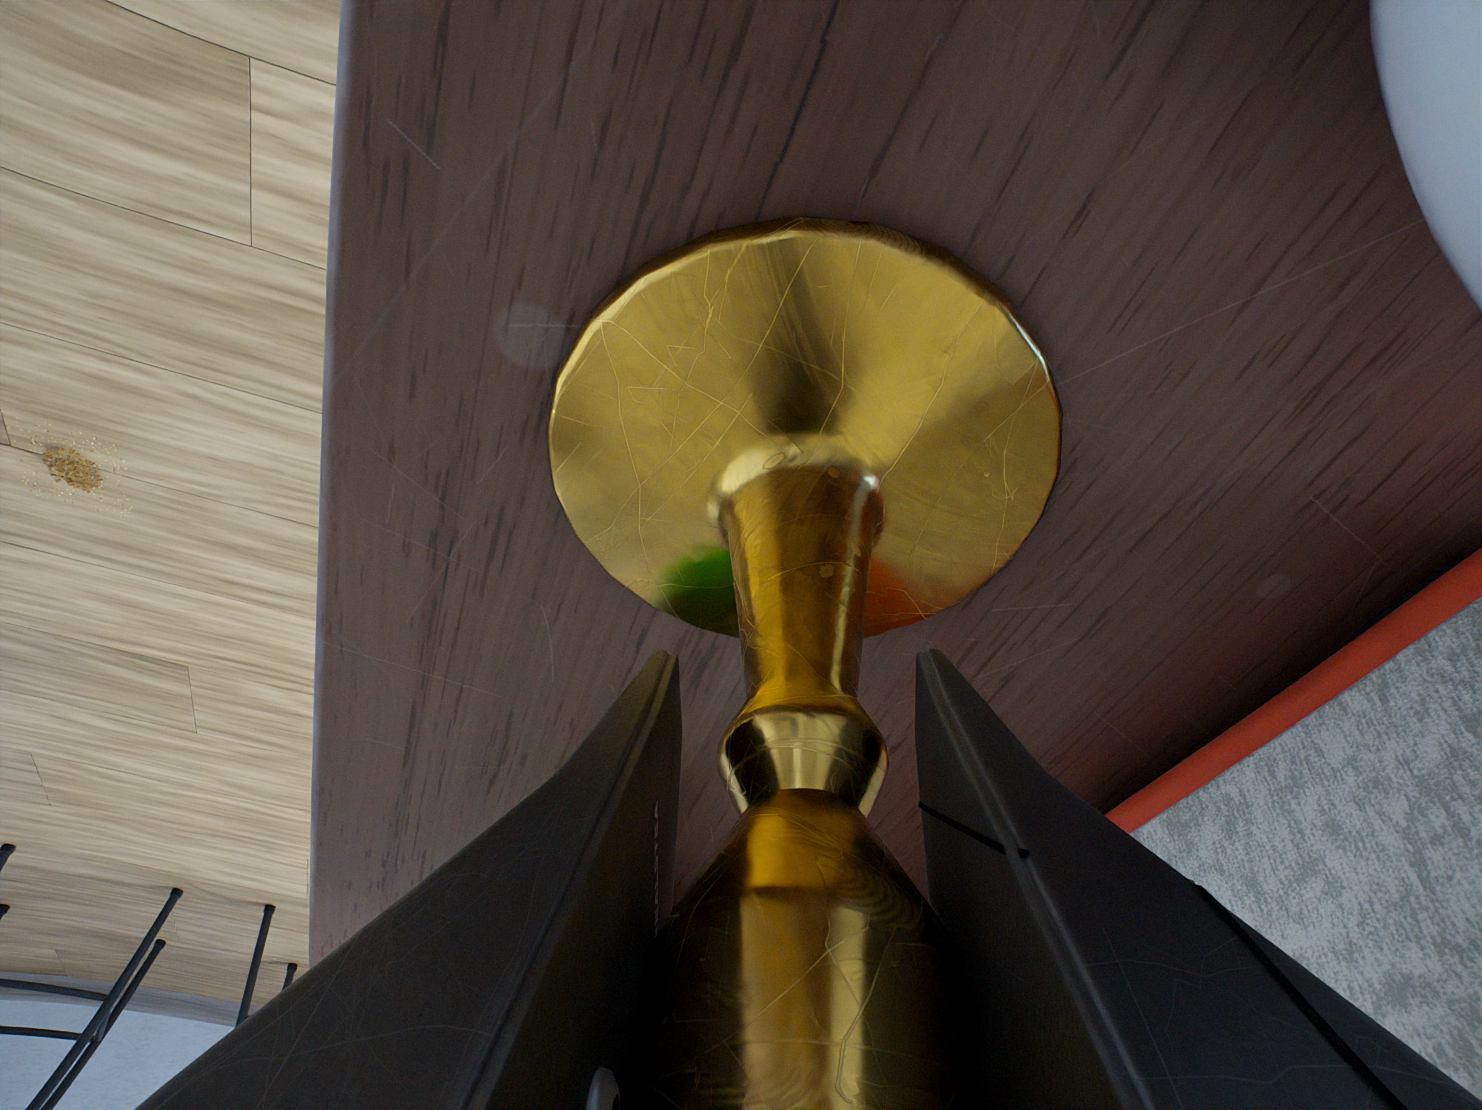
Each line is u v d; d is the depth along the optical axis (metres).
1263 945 0.058
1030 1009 0.064
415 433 0.150
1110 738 0.202
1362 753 0.154
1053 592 0.170
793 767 0.100
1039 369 0.132
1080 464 0.149
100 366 1.040
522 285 0.131
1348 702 0.160
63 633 1.379
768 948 0.078
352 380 0.143
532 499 0.159
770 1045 0.073
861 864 0.087
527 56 0.110
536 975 0.058
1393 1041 0.050
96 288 0.970
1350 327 0.130
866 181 0.119
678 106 0.113
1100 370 0.137
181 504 1.186
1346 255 0.123
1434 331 0.130
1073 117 0.112
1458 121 0.055
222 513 1.195
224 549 1.241
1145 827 0.194
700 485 0.141
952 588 0.163
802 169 0.118
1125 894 0.063
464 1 0.106
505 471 0.155
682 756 0.213
